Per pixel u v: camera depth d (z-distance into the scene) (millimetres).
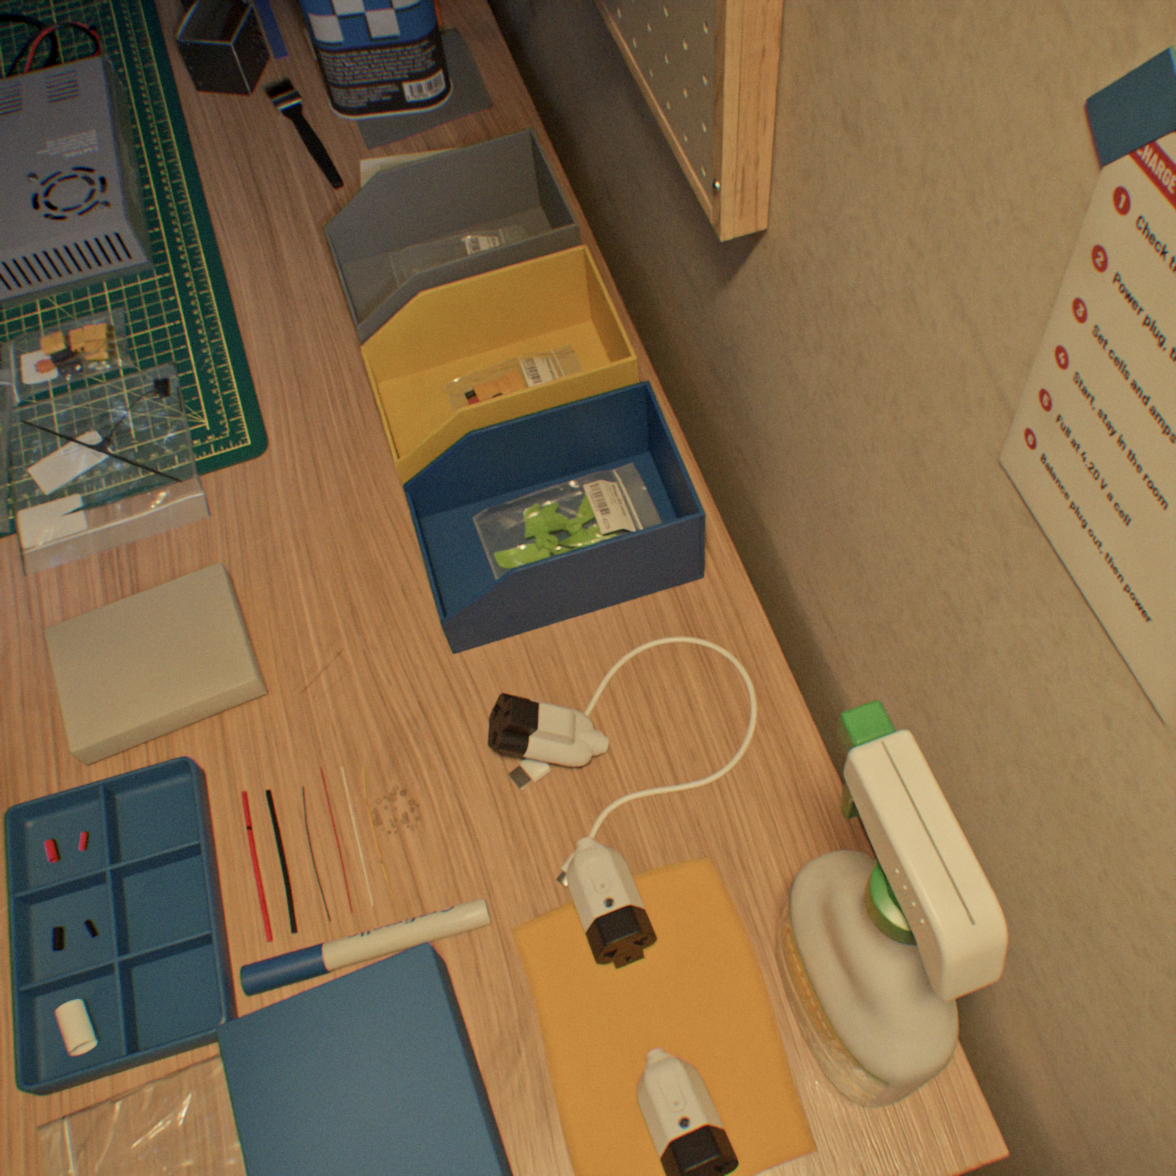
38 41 1040
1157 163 283
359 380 851
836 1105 605
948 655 517
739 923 650
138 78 1021
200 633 730
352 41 921
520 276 800
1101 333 328
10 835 678
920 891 390
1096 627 383
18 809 687
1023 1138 630
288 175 957
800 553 697
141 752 721
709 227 669
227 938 660
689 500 712
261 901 669
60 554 793
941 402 444
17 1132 622
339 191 944
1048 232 339
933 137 386
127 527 801
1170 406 308
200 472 816
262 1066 582
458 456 742
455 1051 581
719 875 664
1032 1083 588
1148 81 276
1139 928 420
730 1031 624
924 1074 512
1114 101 290
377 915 665
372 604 761
